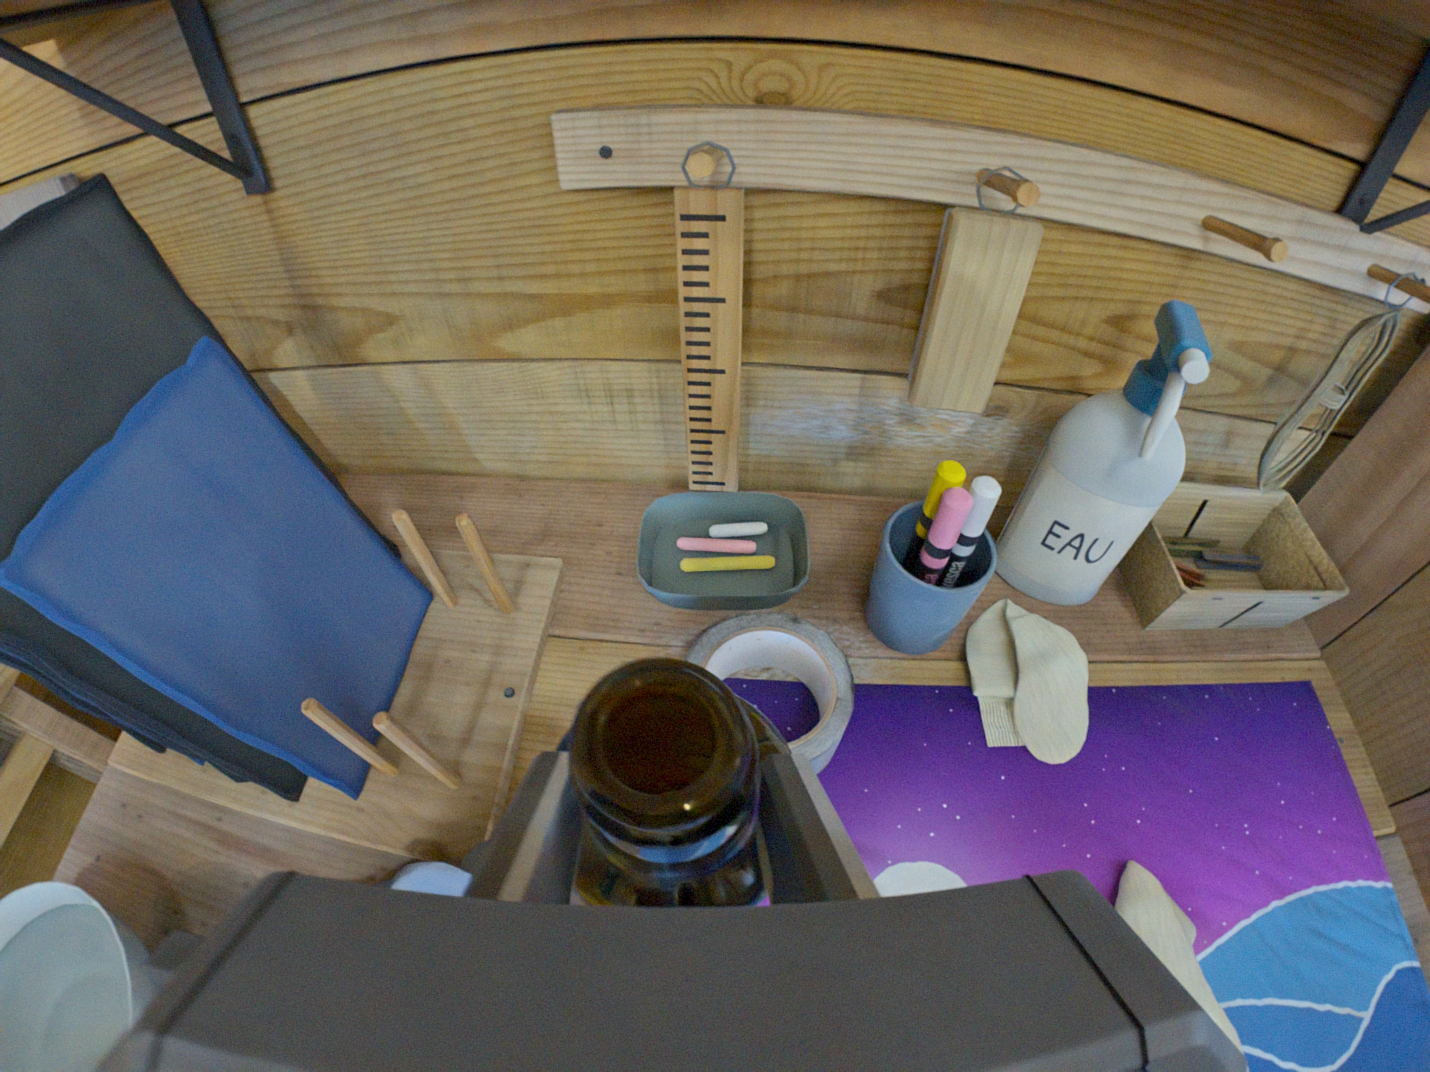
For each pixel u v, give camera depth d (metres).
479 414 0.481
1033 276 0.350
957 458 0.481
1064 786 0.342
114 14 0.219
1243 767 0.338
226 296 0.389
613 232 0.355
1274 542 0.432
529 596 0.423
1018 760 0.356
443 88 0.282
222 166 0.281
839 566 0.462
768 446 0.489
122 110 0.202
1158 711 0.372
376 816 0.315
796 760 0.115
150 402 0.212
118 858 0.286
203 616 0.236
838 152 0.286
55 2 0.144
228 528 0.254
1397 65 0.196
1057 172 0.276
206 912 0.275
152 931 0.261
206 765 0.324
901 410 0.449
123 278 0.223
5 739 0.527
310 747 0.290
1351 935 0.252
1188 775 0.339
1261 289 0.323
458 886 0.259
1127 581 0.443
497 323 0.411
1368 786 0.315
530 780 0.100
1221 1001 0.243
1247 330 0.349
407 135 0.303
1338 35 0.196
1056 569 0.408
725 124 0.279
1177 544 0.458
